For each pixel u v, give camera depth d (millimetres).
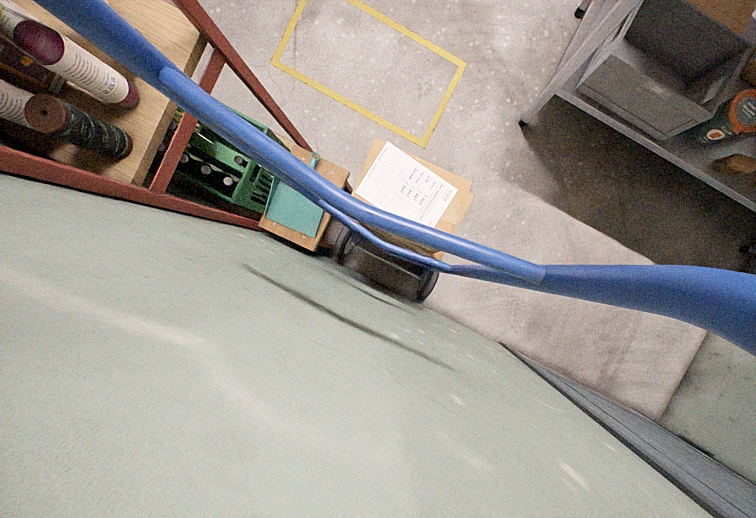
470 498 166
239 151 881
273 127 1026
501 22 1044
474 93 1055
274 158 149
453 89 1050
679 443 827
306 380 201
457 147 1065
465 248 156
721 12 799
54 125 341
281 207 750
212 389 149
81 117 360
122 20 122
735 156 821
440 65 1042
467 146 1067
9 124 419
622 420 711
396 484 149
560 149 1086
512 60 1055
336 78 1026
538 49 1057
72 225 255
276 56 1010
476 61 1048
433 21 1031
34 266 174
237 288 306
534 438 311
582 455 335
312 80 1022
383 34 1025
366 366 275
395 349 374
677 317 86
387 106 1042
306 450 141
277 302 325
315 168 752
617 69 715
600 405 778
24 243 192
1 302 136
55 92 415
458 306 1105
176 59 425
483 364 564
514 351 1008
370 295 697
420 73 1040
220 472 110
